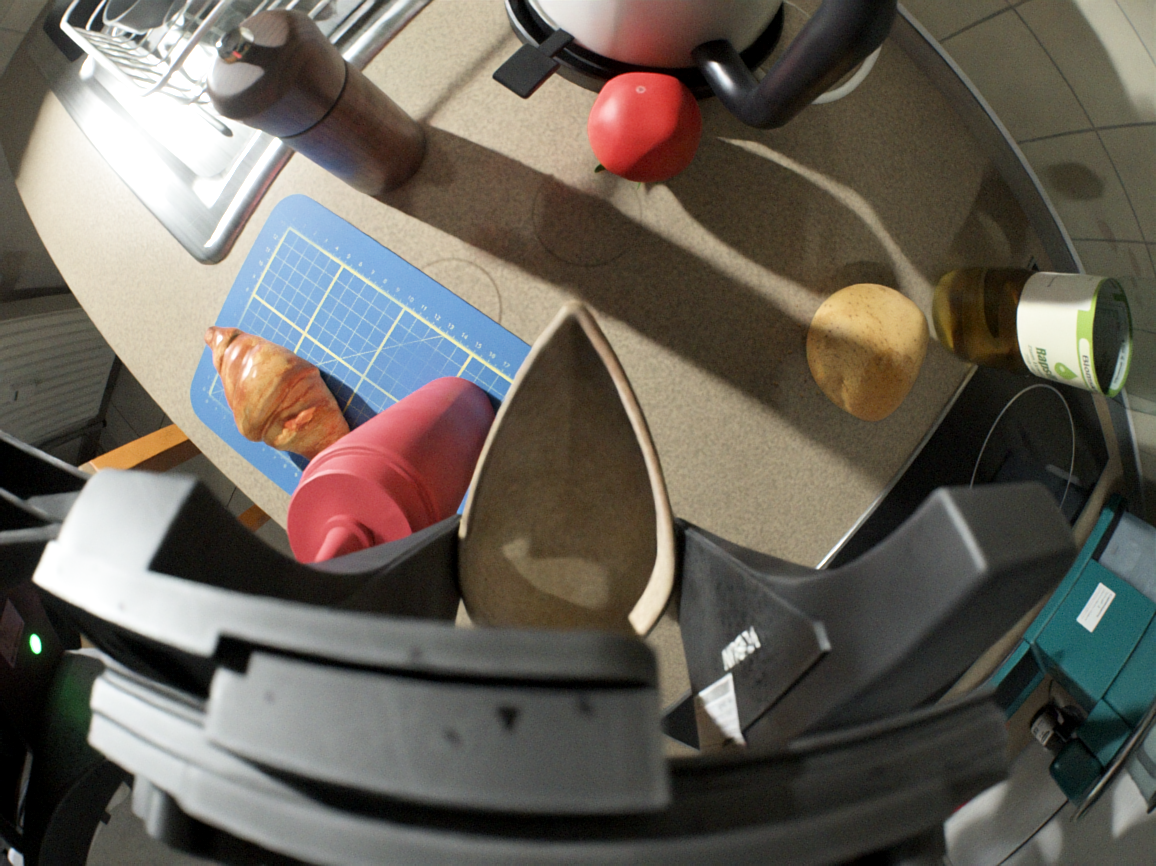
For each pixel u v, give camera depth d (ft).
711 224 0.956
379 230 0.932
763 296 0.993
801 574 0.262
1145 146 0.361
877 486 1.107
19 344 1.845
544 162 0.916
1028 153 0.785
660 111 0.702
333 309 0.956
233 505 4.170
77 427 3.421
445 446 0.631
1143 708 0.549
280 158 0.865
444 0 0.804
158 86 0.503
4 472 0.227
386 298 0.957
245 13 0.759
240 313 0.944
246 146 0.852
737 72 0.675
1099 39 0.273
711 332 1.008
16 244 1.525
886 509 1.105
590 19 0.660
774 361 1.026
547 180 0.925
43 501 0.241
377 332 0.972
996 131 0.822
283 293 0.941
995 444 1.083
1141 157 0.398
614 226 0.952
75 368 2.721
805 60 0.448
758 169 0.929
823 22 0.371
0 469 0.224
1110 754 0.574
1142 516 1.160
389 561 0.293
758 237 0.964
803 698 0.209
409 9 0.795
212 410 0.991
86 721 0.227
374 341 0.976
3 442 0.223
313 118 0.506
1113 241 0.683
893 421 1.069
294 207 0.898
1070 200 0.756
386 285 0.951
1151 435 0.917
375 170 0.766
